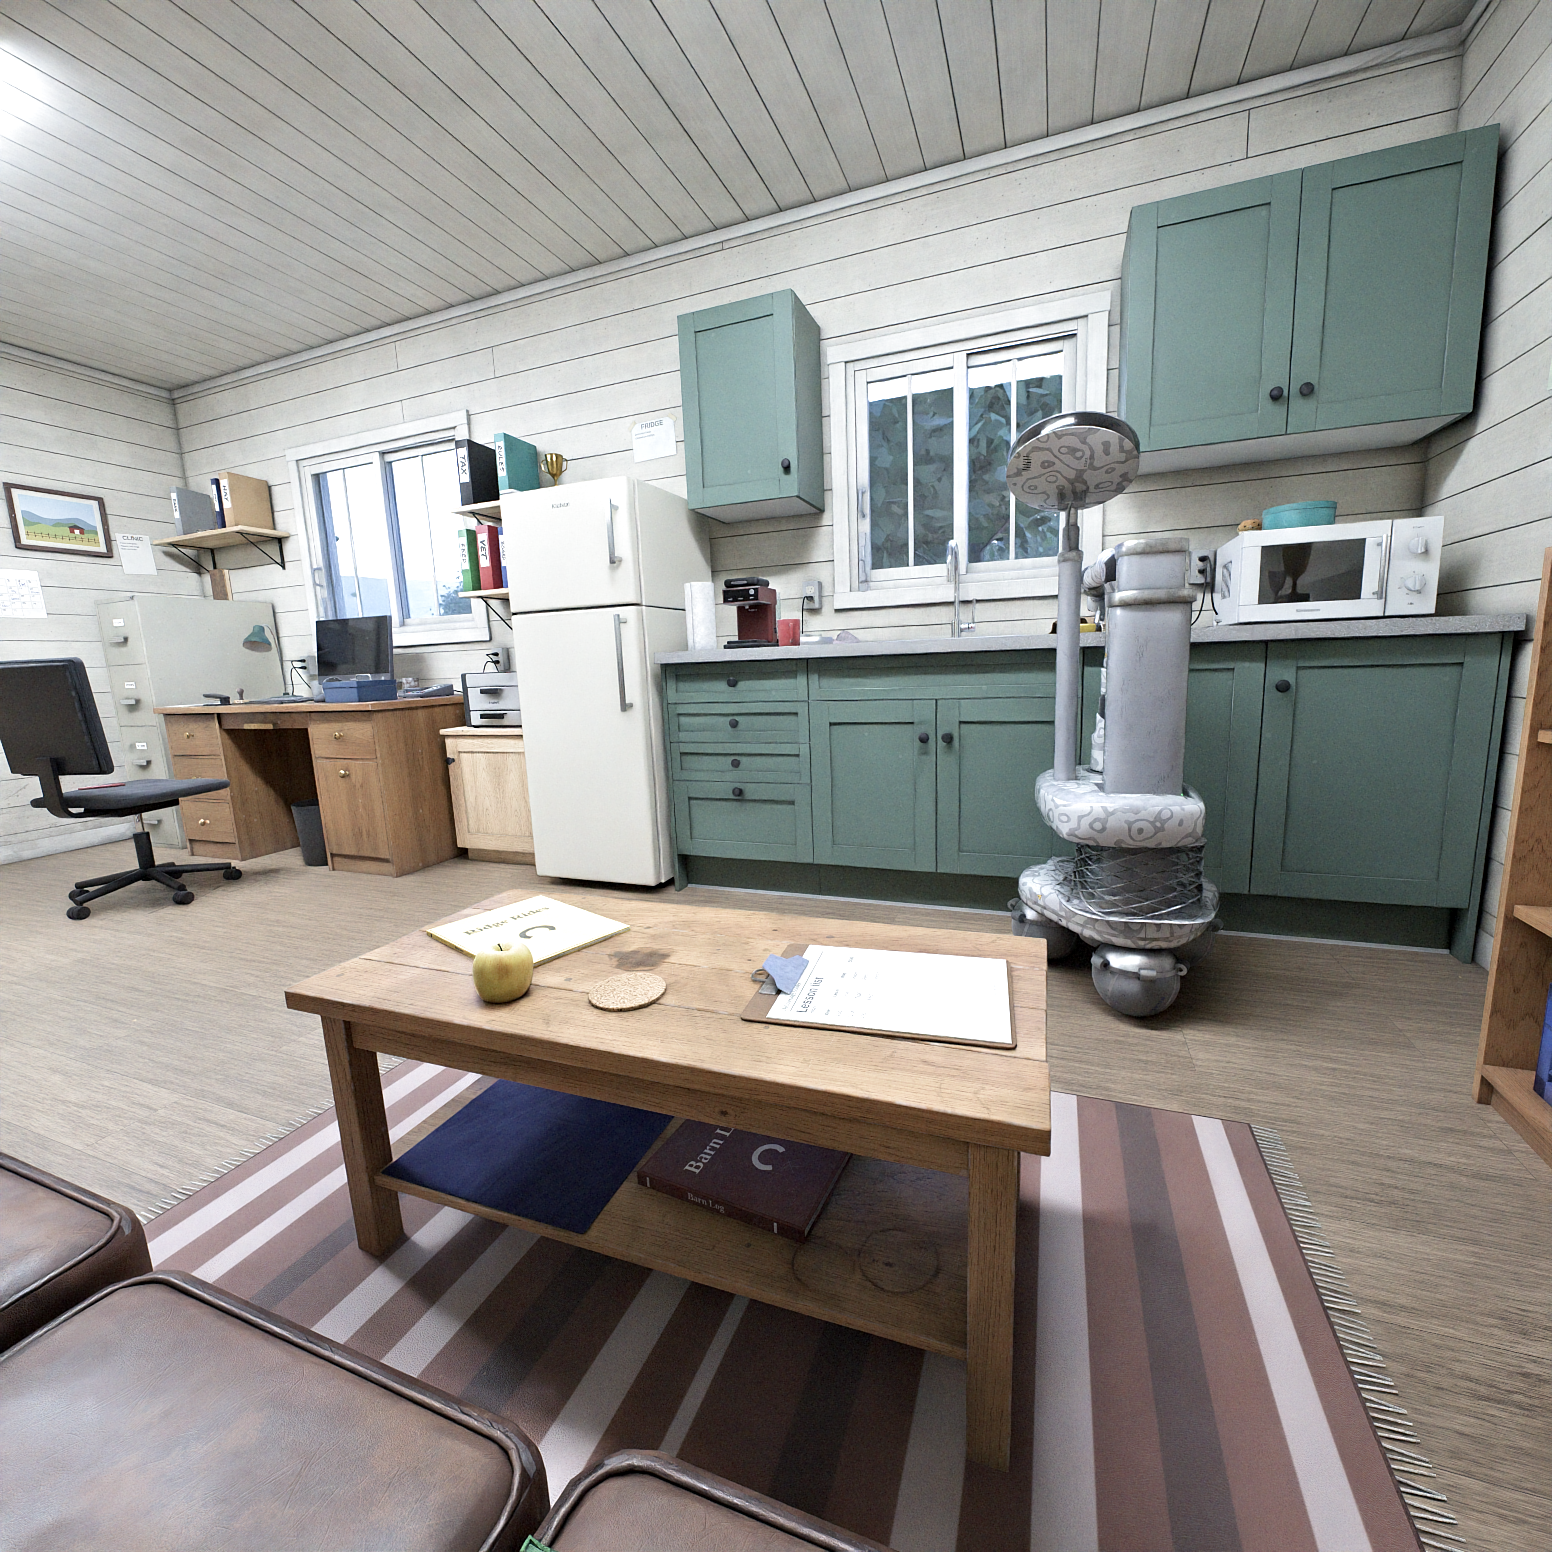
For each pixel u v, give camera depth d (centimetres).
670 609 267.2
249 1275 99.7
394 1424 43.2
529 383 321.6
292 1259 102.3
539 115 216.6
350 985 96.1
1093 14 188.5
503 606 347.7
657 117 219.5
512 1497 40.3
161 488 405.3
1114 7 186.6
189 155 225.9
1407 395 188.5
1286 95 210.8
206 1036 169.6
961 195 246.6
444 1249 103.3
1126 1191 109.5
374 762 291.9
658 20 185.9
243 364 377.9
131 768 369.1
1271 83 210.6
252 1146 128.6
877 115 222.1
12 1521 37.2
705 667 246.9
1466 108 193.7
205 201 248.1
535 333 316.2
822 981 90.8
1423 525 182.2
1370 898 187.3
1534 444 164.6
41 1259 55.2
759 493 258.1
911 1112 66.1
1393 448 215.9
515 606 262.3
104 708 383.2
